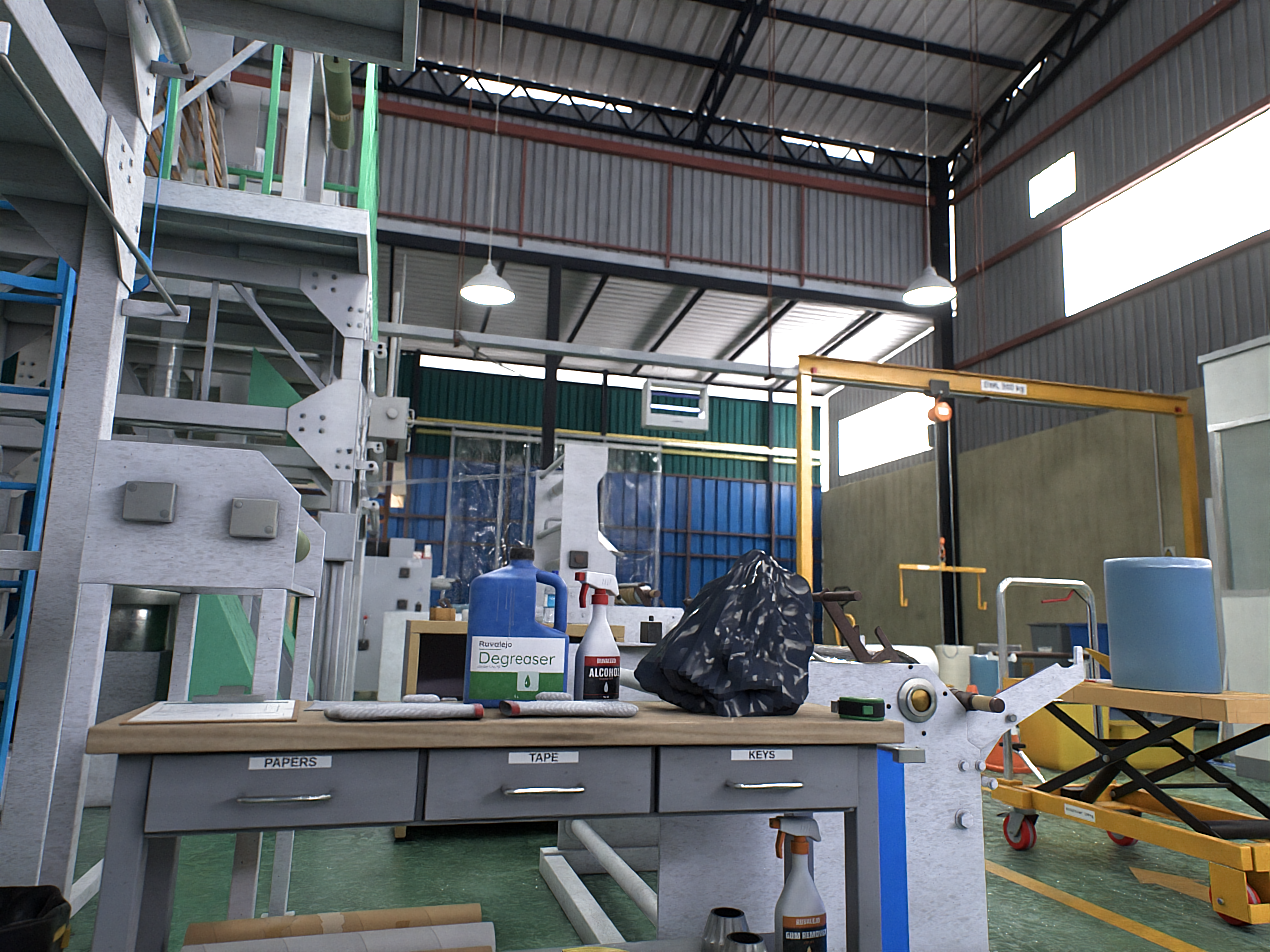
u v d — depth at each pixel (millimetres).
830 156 13281
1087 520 10399
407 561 8515
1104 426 10258
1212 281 9209
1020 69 12058
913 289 7001
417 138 11598
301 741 1278
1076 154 11223
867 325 13642
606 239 12119
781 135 12982
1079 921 2502
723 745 1475
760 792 1479
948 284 6962
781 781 1492
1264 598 5235
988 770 5134
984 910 2009
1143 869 3089
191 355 5145
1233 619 5409
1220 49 9385
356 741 1298
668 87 12306
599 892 2600
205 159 4042
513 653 1576
